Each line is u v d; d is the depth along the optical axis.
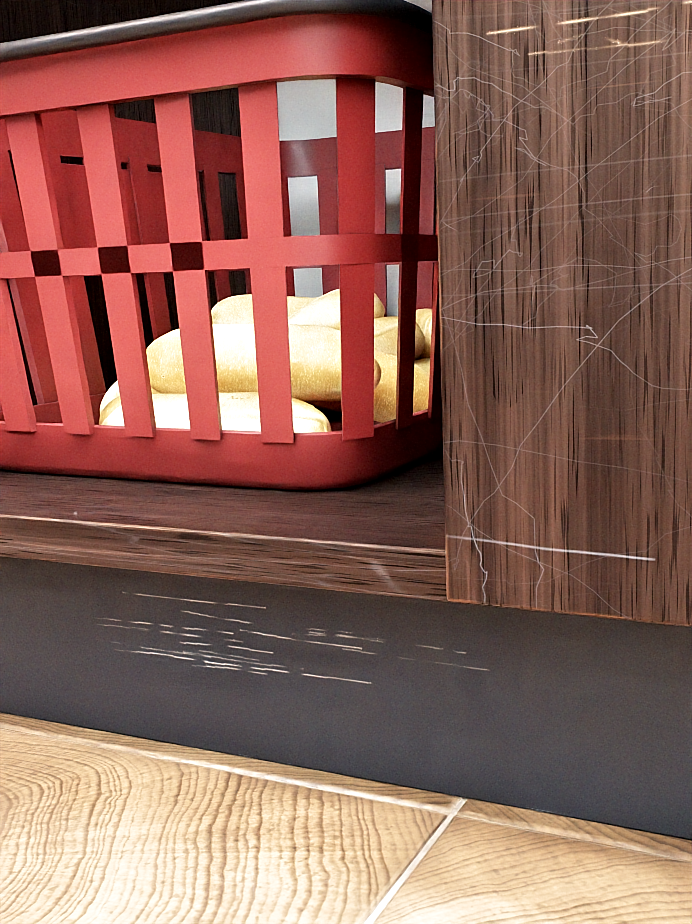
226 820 0.444
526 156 0.327
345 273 0.458
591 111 0.317
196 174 0.465
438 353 0.535
